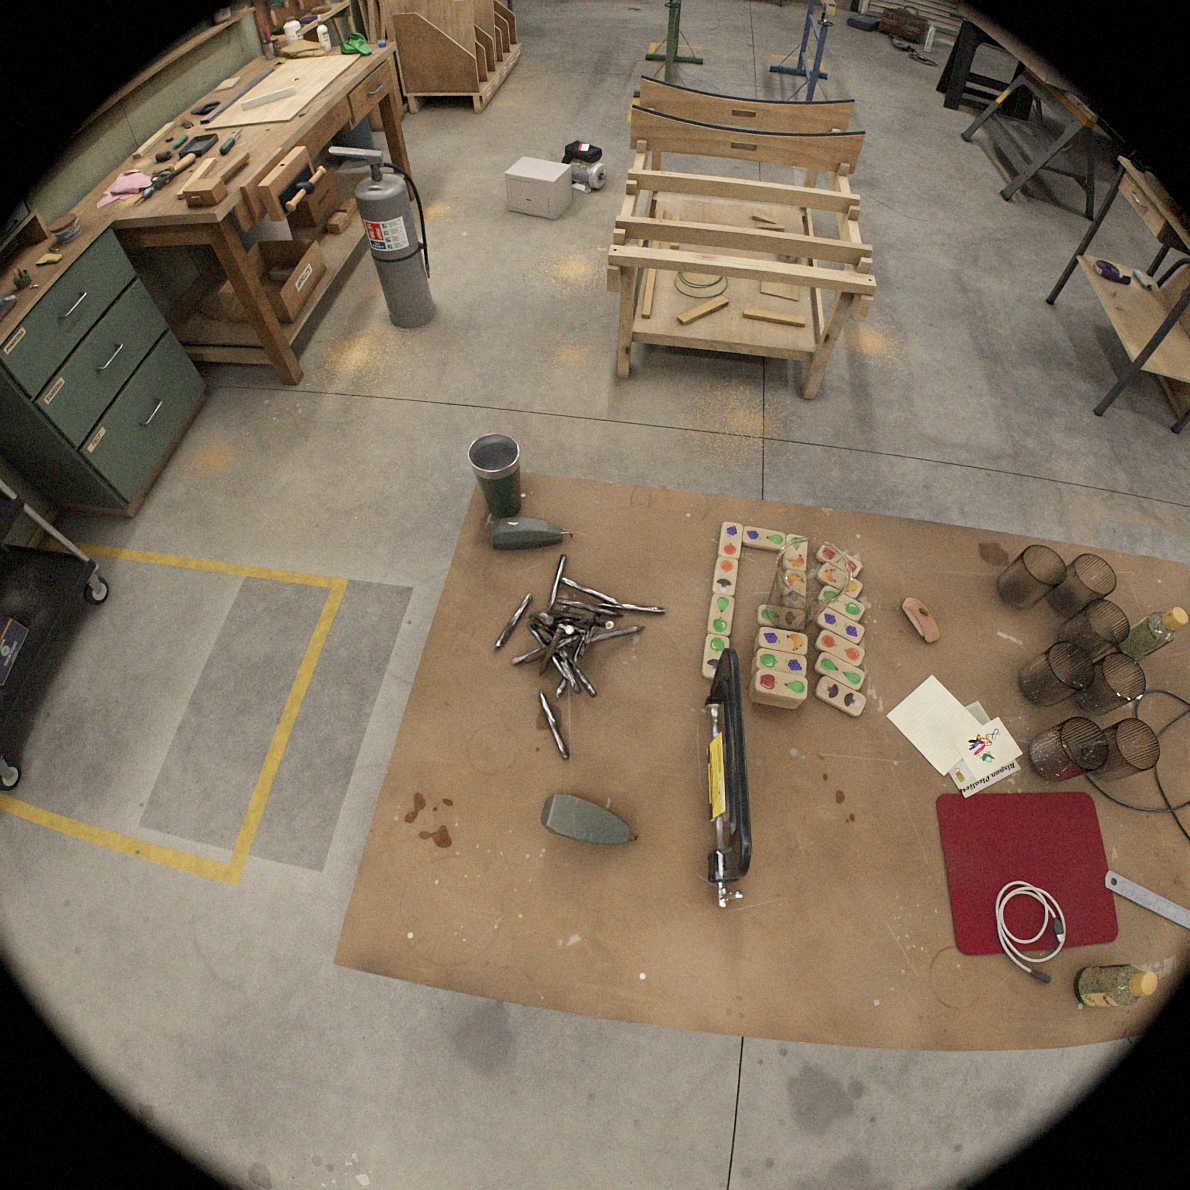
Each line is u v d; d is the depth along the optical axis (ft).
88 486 6.455
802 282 6.316
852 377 8.244
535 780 3.009
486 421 7.779
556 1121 4.258
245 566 6.695
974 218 10.644
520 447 7.562
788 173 11.202
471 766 3.041
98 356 5.950
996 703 3.205
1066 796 2.937
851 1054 4.468
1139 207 6.893
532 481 3.941
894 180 11.252
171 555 6.769
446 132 12.084
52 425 5.584
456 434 7.667
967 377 8.316
